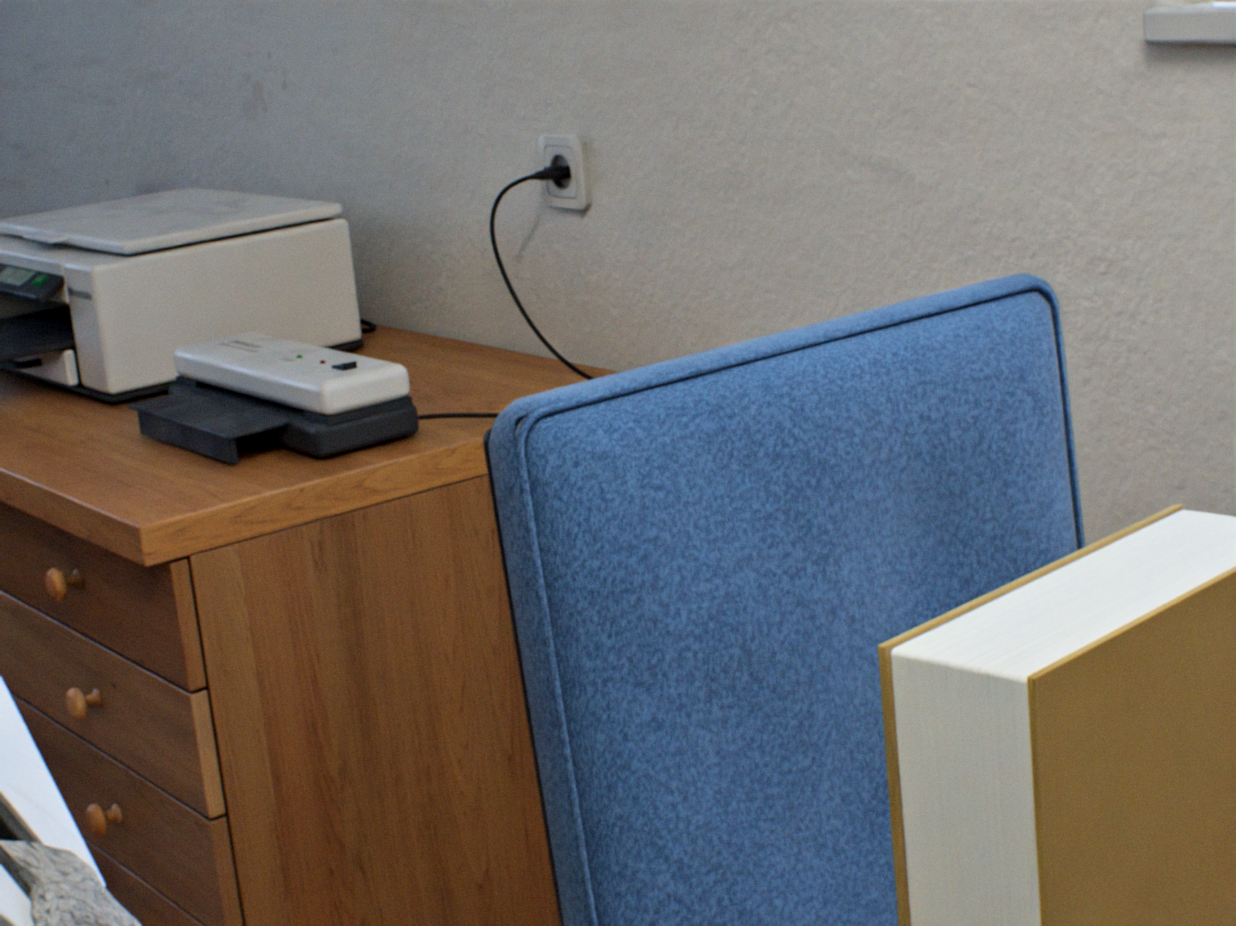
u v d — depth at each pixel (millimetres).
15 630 2368
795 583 1228
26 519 2255
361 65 2721
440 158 2618
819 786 1254
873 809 1283
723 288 2228
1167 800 560
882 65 1965
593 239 2396
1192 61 1684
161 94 3218
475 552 2164
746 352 1210
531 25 2400
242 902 2061
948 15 1884
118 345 2447
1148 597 564
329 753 2095
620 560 1151
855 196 2034
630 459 1154
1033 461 1341
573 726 1154
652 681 1171
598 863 1169
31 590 2294
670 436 1171
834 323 1254
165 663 2027
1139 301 1783
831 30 2009
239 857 2051
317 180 2883
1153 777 554
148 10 3190
